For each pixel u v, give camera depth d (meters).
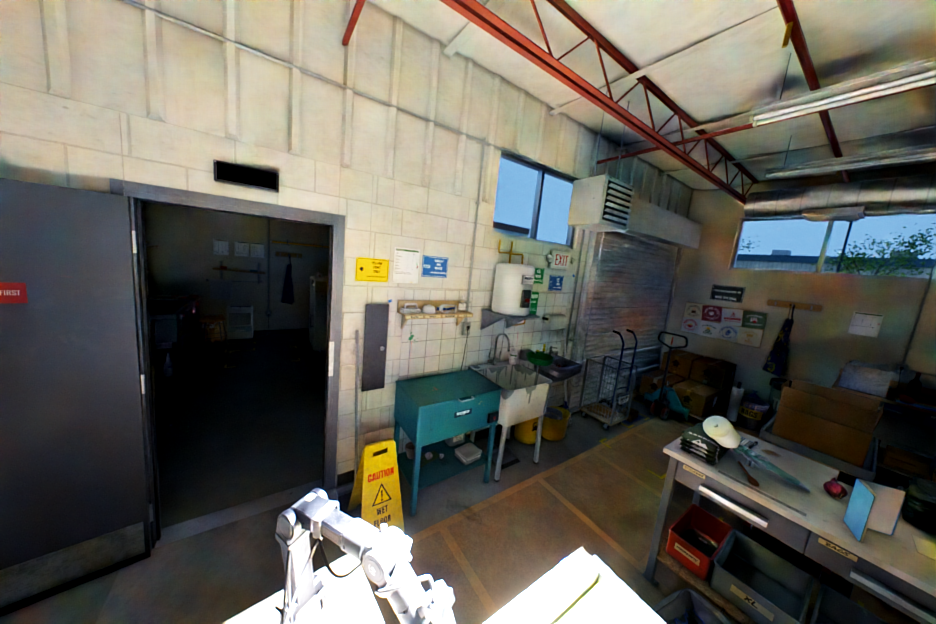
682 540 1.737
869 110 2.342
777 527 1.351
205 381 3.766
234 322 5.309
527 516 2.205
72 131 1.318
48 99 1.269
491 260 2.788
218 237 5.222
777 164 3.590
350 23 1.651
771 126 2.732
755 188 4.297
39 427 1.347
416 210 2.285
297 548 0.713
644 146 3.413
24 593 1.402
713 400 3.996
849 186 2.952
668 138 3.172
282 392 3.680
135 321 1.484
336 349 2.119
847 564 1.188
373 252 2.159
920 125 2.510
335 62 1.827
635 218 3.535
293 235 5.851
